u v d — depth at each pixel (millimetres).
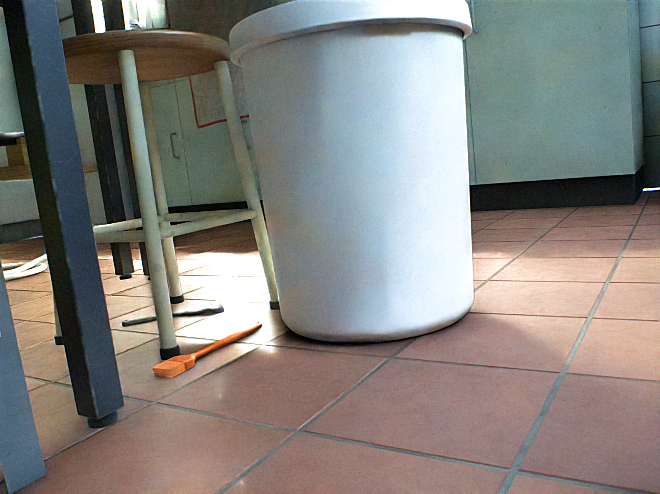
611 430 476
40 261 1876
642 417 490
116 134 2935
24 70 536
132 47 770
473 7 1888
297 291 785
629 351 638
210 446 529
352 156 705
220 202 2627
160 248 793
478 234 1569
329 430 536
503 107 1901
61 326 584
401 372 656
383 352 729
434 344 737
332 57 685
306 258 759
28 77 535
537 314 811
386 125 699
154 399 657
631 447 446
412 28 692
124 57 772
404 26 687
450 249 764
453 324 810
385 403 580
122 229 1018
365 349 748
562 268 1068
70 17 2833
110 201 1445
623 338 680
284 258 793
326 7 663
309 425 551
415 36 695
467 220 802
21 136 1323
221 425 571
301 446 511
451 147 751
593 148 1783
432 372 646
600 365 610
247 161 962
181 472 488
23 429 489
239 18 1232
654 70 2103
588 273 1009
